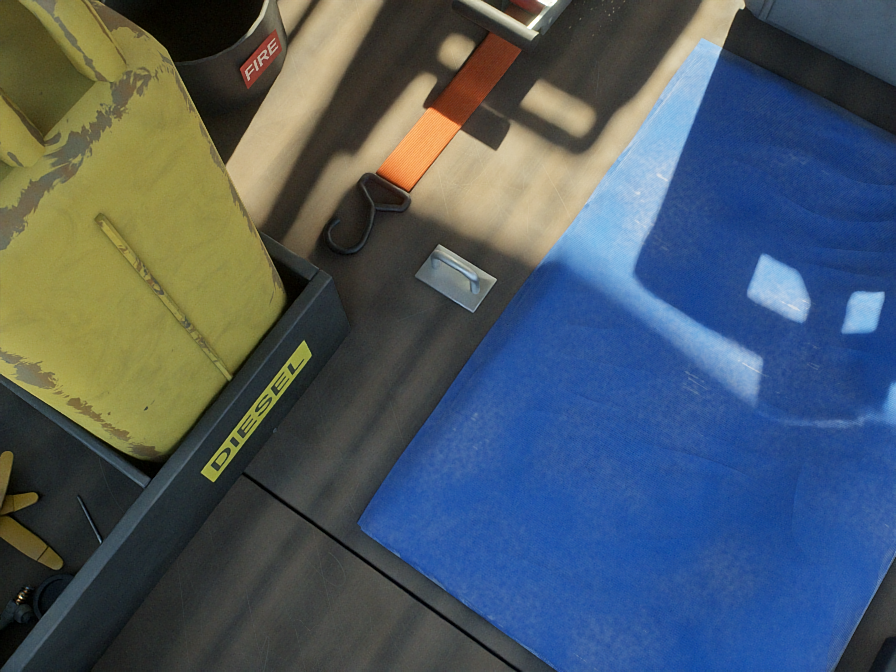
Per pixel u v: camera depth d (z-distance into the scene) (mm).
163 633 705
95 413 544
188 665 697
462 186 828
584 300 780
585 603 697
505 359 764
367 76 872
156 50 432
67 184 409
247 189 834
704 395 751
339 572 716
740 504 715
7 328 426
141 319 516
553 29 883
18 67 417
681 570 699
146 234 476
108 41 404
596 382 756
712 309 777
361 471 743
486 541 715
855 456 707
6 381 662
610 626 689
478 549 713
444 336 780
